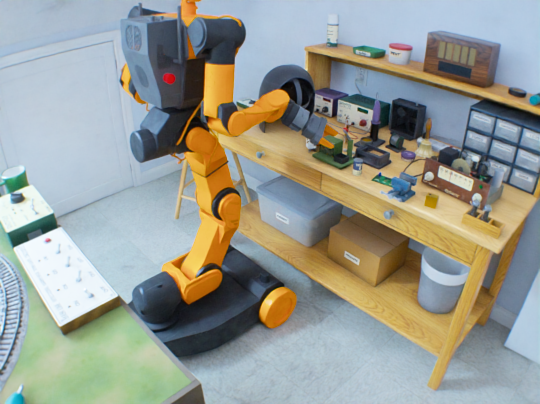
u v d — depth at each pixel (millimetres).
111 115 2791
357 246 1947
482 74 1489
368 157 1700
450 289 1705
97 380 715
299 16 2229
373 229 2043
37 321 826
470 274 1370
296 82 1764
